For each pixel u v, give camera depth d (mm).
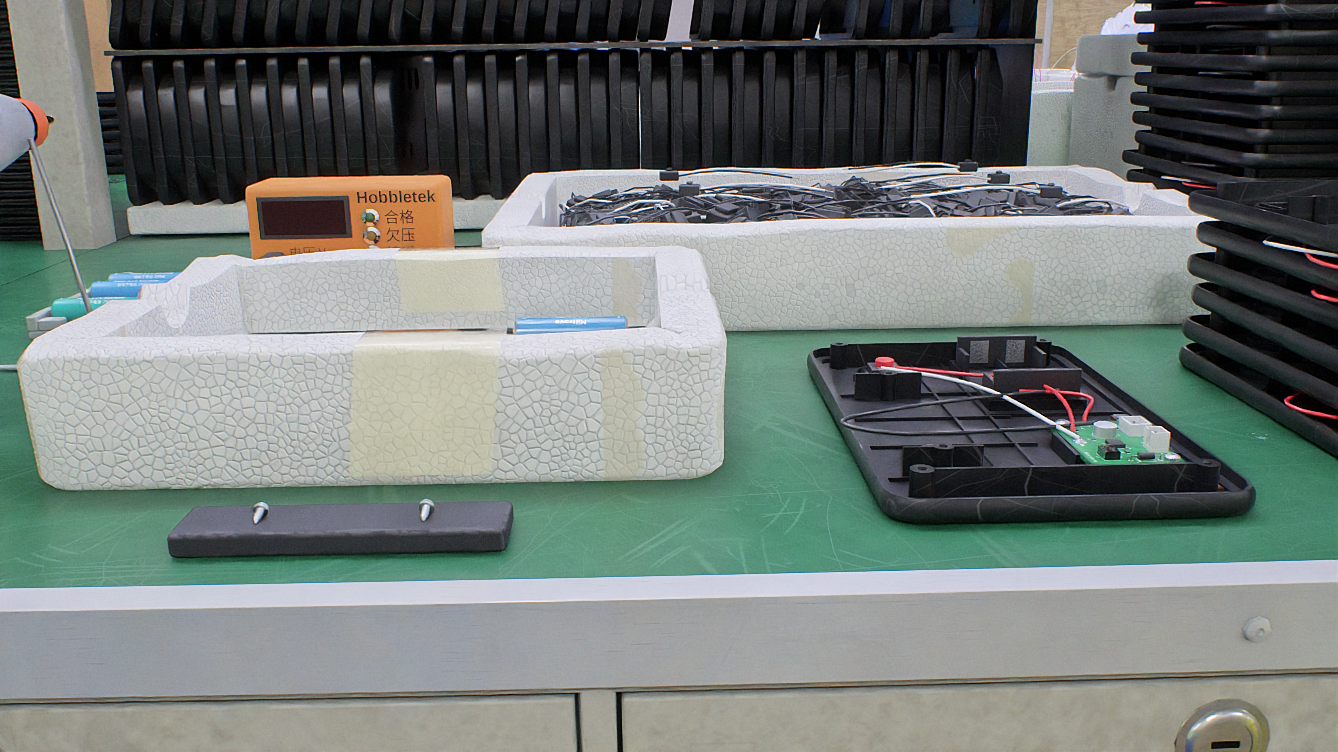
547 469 400
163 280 666
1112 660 326
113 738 330
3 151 488
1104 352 561
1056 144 1230
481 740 333
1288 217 444
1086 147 1075
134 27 908
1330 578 323
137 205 936
